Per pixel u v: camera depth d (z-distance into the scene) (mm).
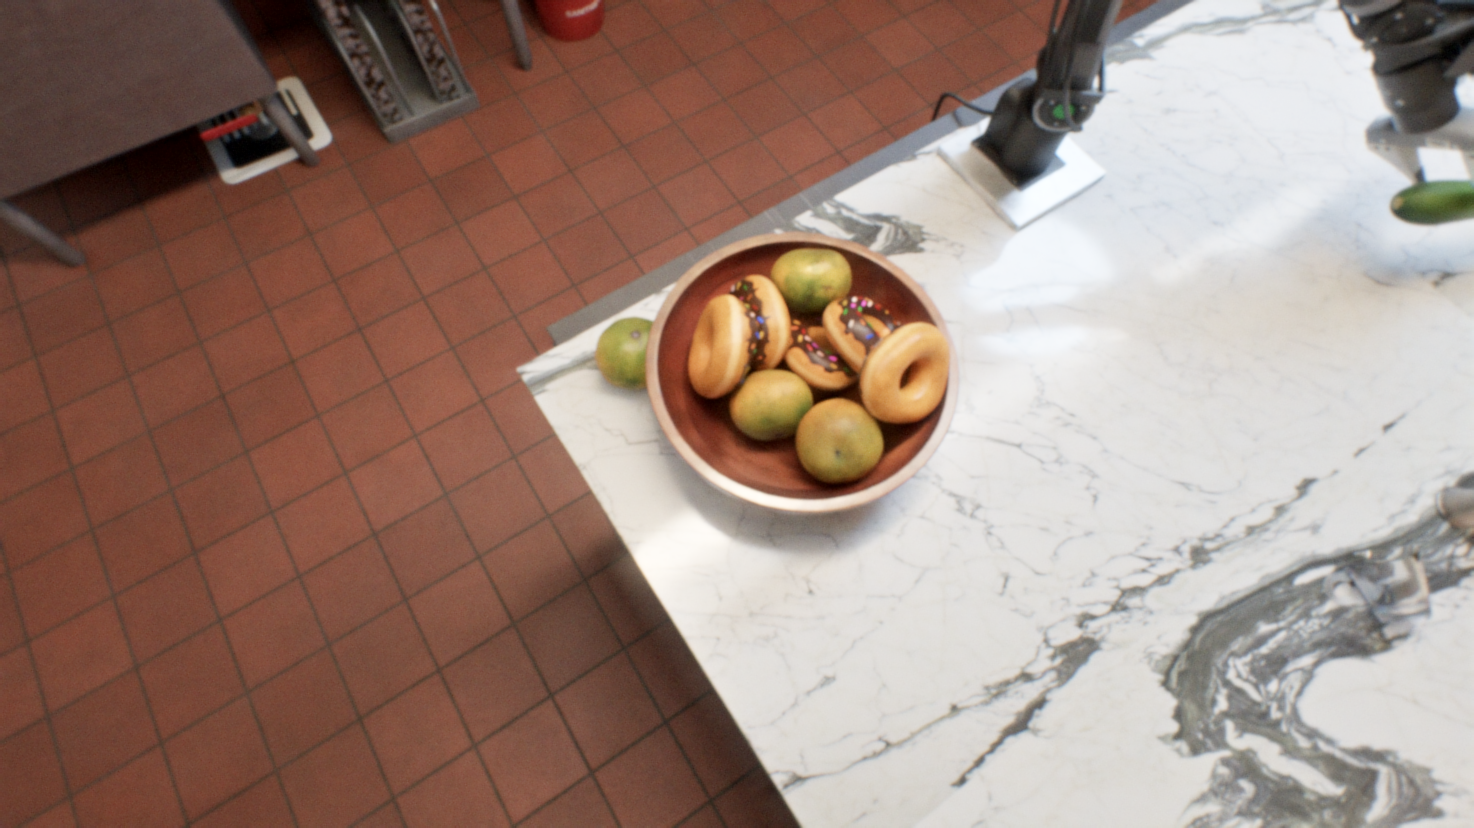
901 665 699
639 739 1419
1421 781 671
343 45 1728
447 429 1663
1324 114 1002
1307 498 778
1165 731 682
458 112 2024
